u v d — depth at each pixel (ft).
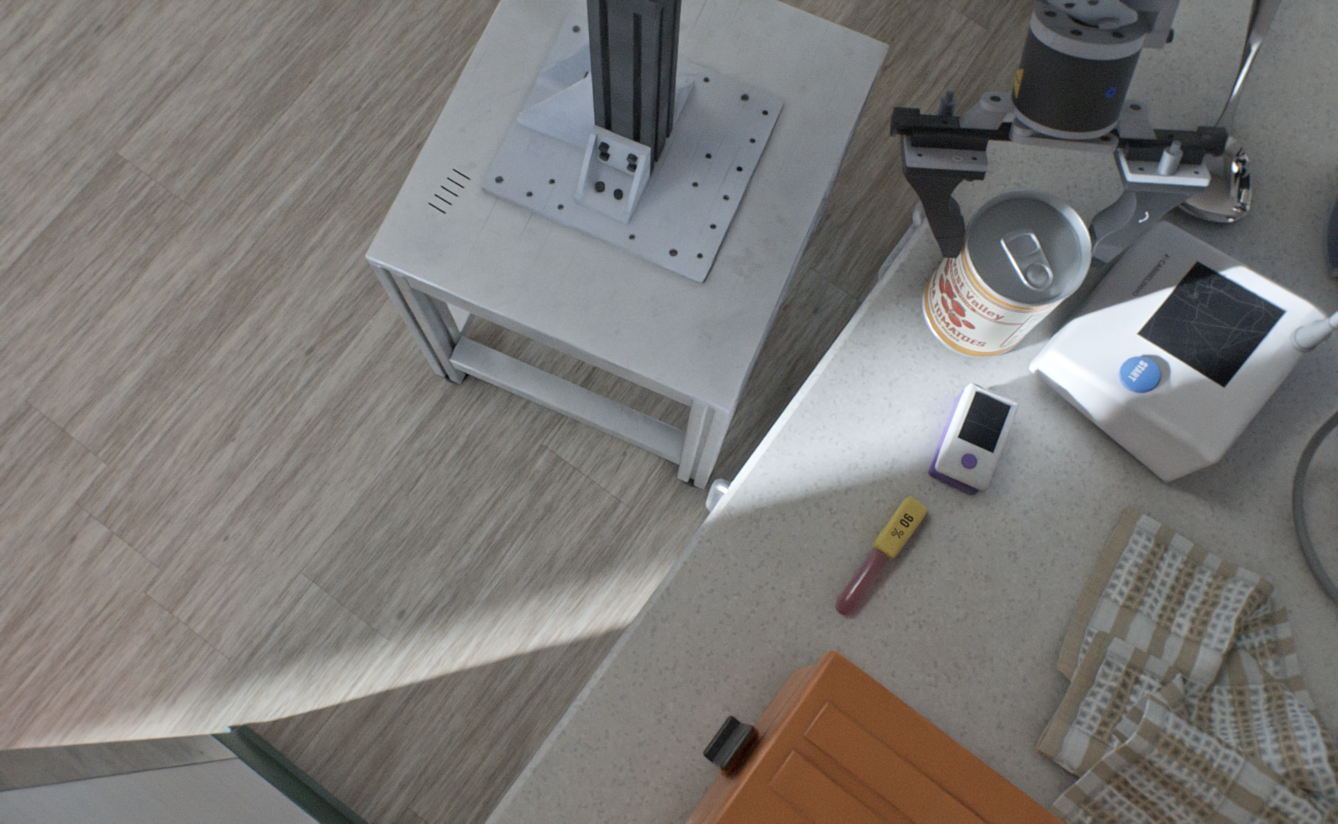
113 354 5.523
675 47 3.575
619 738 2.392
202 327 5.566
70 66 5.868
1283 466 2.563
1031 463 2.550
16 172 5.727
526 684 5.214
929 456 2.548
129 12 5.948
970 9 6.075
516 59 4.224
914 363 2.597
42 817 3.022
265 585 5.288
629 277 4.038
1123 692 2.382
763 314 4.019
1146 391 2.375
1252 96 2.774
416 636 5.251
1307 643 2.473
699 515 5.413
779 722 2.046
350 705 5.174
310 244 5.678
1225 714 2.399
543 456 5.460
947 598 2.476
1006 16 6.070
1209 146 2.112
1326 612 2.489
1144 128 2.098
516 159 4.096
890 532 2.454
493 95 4.188
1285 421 2.587
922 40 6.025
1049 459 2.553
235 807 4.184
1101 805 2.348
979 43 6.029
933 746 2.018
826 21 4.292
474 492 5.412
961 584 2.484
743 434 5.509
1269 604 2.439
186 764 4.230
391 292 4.357
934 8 6.071
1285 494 2.548
